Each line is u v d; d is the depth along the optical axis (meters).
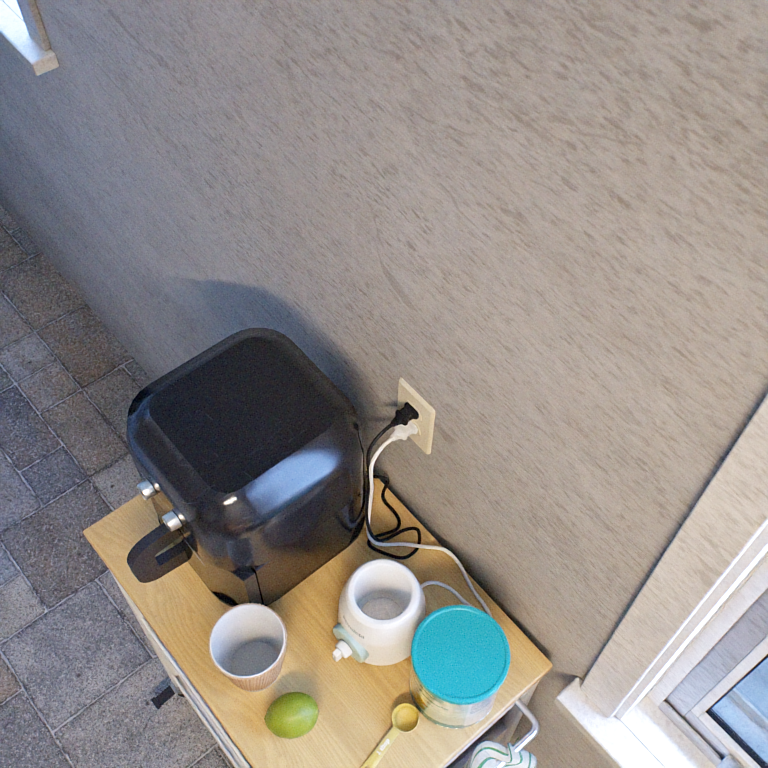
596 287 0.831
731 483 0.813
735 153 0.637
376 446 1.503
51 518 2.421
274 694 1.338
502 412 1.099
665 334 0.793
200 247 1.654
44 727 2.146
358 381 1.409
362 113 0.981
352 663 1.363
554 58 0.721
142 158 1.635
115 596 2.311
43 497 2.452
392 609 1.372
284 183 1.229
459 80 0.825
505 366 1.034
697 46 0.616
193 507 1.174
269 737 1.307
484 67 0.790
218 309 1.775
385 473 1.541
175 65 1.299
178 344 2.180
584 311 0.865
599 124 0.721
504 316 0.979
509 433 1.115
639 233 0.751
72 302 2.798
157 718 2.158
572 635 1.299
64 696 2.182
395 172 0.993
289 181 1.213
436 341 1.133
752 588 0.995
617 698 1.262
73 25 1.536
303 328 1.470
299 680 1.349
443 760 1.295
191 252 1.711
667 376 0.822
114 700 2.178
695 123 0.649
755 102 0.604
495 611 1.409
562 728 1.541
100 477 2.486
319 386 1.260
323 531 1.334
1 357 2.687
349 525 1.390
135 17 1.318
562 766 1.649
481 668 1.228
